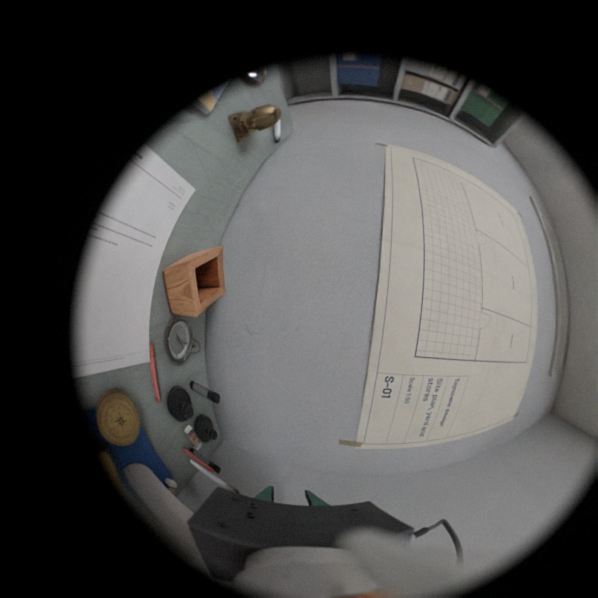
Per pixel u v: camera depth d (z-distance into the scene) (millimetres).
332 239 289
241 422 325
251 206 270
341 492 279
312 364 313
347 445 334
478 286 297
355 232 288
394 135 235
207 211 165
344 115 201
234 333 303
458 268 293
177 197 65
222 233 251
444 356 312
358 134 237
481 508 124
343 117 205
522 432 377
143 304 83
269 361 310
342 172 267
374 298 303
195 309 155
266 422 325
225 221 240
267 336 305
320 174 266
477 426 341
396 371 314
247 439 332
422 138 232
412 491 276
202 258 142
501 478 195
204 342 280
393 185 271
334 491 280
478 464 315
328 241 289
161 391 126
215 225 213
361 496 269
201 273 188
